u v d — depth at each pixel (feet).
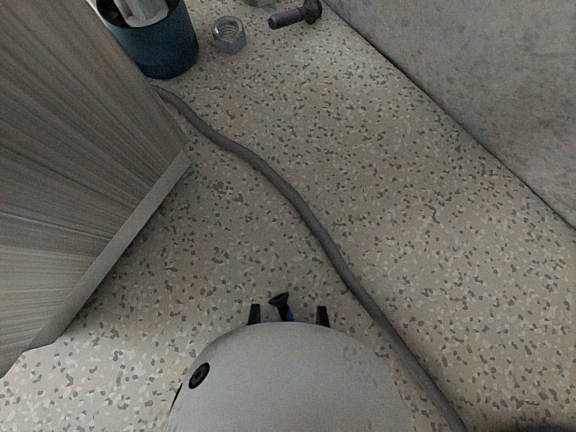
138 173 0.328
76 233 0.289
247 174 0.495
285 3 0.606
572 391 0.407
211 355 0.268
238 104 0.535
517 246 0.465
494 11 0.385
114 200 0.315
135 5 0.446
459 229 0.472
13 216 0.219
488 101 0.468
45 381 0.403
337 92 0.544
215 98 0.538
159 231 0.465
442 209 0.481
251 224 0.470
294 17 0.539
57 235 0.268
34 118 0.194
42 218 0.243
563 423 0.396
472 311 0.436
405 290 0.443
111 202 0.312
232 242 0.461
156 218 0.471
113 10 0.467
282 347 0.252
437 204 0.483
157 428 0.389
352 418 0.196
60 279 0.304
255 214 0.475
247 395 0.209
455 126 0.526
